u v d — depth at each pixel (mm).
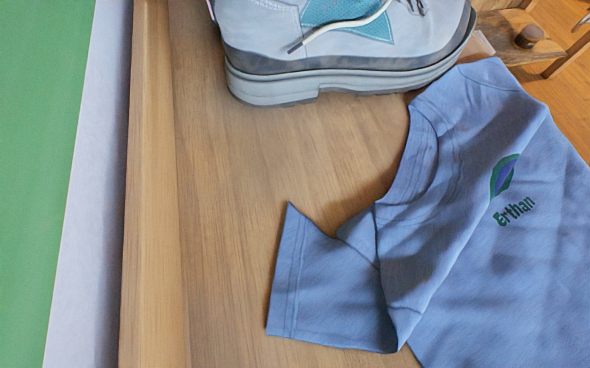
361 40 226
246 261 205
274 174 239
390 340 179
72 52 131
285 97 258
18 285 81
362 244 204
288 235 213
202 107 271
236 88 255
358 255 200
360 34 221
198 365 175
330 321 186
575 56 1666
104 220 161
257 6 172
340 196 232
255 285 198
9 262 79
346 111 274
